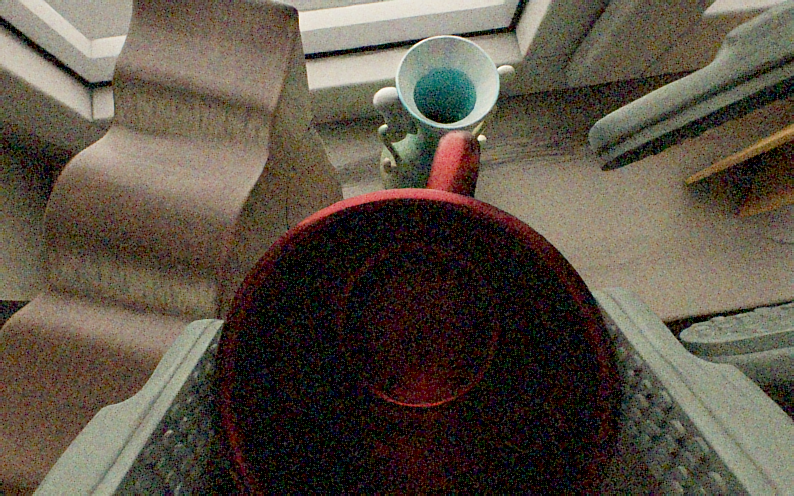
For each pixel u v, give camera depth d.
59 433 0.102
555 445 0.085
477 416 0.130
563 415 0.085
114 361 0.108
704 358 0.077
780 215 0.313
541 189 0.316
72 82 0.261
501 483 0.092
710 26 0.241
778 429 0.052
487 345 0.151
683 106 0.075
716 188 0.317
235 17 0.130
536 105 0.330
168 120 0.131
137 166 0.121
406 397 0.153
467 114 0.201
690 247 0.308
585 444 0.075
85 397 0.106
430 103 0.213
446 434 0.129
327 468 0.099
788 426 0.053
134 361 0.108
